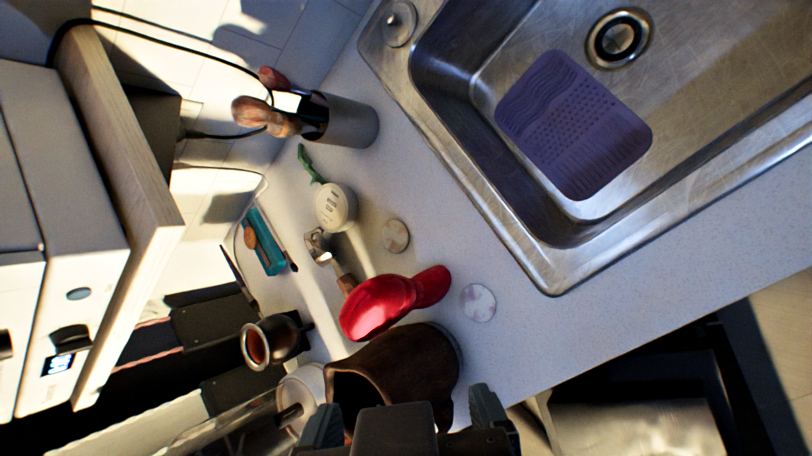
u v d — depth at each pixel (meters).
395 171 0.591
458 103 0.637
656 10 0.516
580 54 0.575
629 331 0.425
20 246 0.280
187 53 0.492
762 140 0.344
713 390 0.933
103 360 0.461
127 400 1.514
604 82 0.561
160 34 0.455
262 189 0.789
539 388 0.492
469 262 0.533
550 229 0.525
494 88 0.658
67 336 0.366
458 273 0.545
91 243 0.312
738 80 0.475
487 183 0.502
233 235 0.876
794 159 0.335
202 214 0.785
